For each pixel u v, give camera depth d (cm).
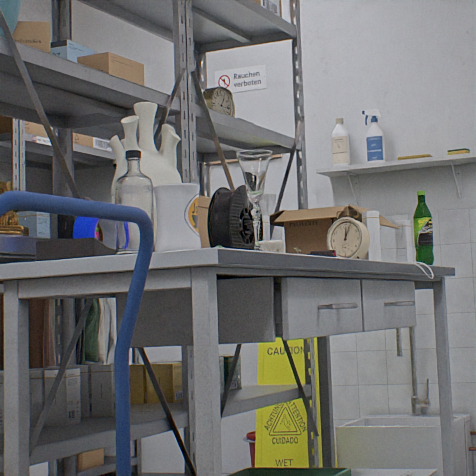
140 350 257.0
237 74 553.9
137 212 175.2
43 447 219.0
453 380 494.0
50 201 152.8
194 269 190.6
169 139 236.6
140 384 314.2
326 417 352.8
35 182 569.7
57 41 284.9
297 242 306.6
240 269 203.4
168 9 345.4
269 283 222.9
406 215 511.1
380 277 284.3
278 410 433.1
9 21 229.4
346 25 534.3
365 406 508.4
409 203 512.0
